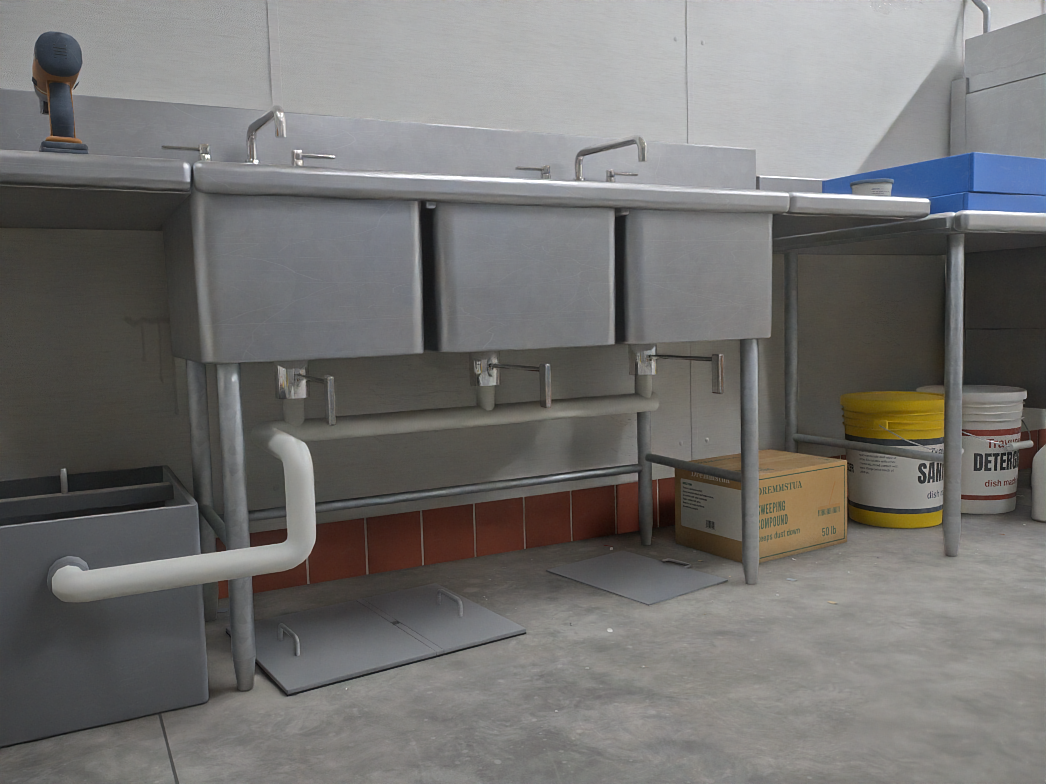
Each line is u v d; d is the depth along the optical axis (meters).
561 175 2.439
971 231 2.218
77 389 1.958
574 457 2.553
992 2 3.246
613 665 1.652
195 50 2.027
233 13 2.059
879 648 1.701
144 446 2.027
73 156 1.345
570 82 2.473
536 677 1.607
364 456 2.266
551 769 1.281
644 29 2.573
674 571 2.222
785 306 2.764
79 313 1.951
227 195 1.484
